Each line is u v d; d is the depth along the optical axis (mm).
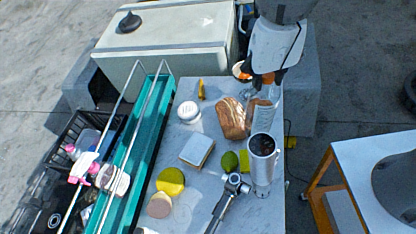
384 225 689
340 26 2327
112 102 1639
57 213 1247
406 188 631
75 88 1603
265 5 347
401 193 649
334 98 1884
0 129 2501
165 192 771
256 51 423
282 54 434
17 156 2233
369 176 771
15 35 3680
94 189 1282
